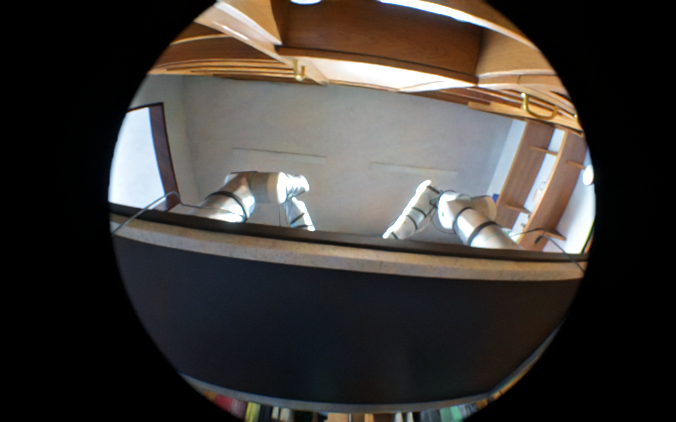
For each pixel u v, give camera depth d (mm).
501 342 616
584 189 1094
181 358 672
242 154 1911
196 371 719
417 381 719
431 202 1204
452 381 741
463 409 993
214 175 2025
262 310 509
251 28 310
